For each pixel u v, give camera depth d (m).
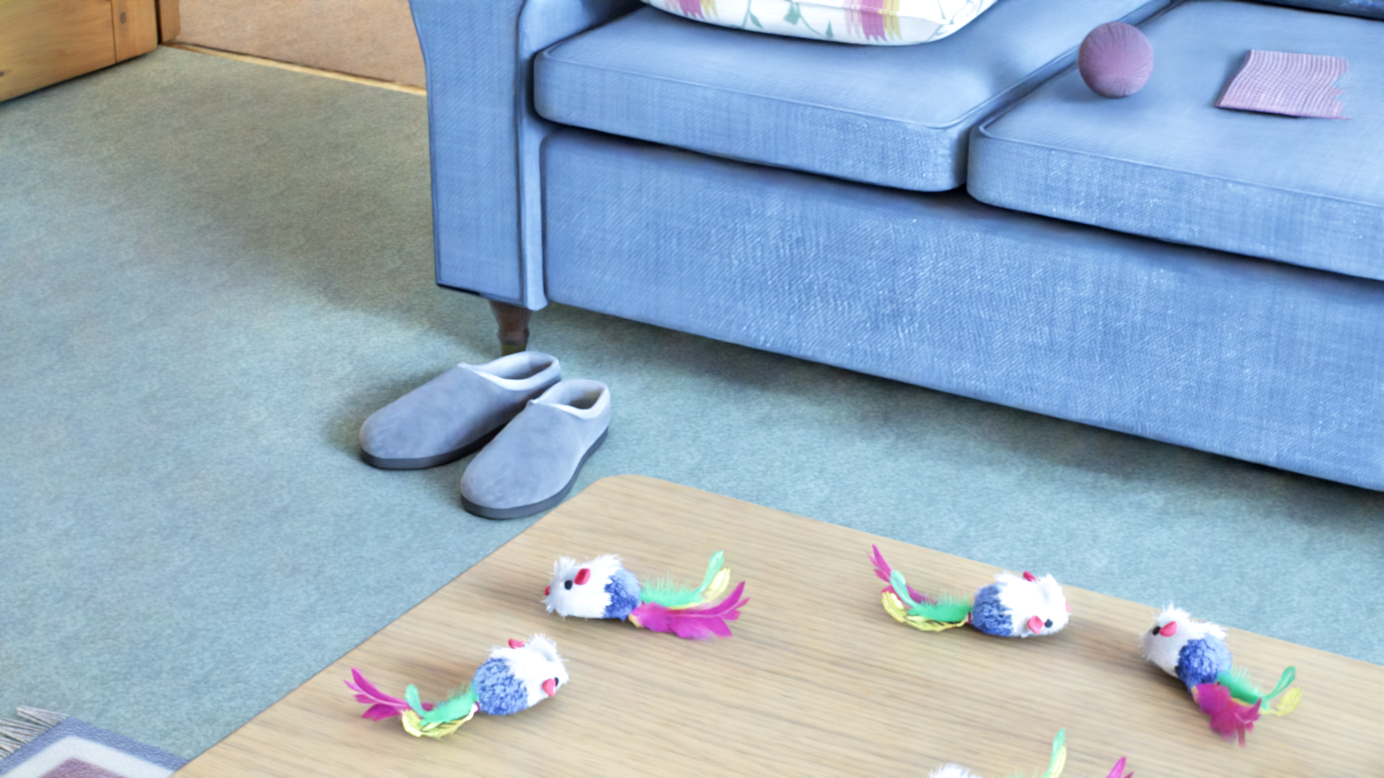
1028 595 1.530
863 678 1.496
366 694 1.473
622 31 2.828
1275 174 2.434
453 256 2.969
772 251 2.769
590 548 1.644
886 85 2.656
